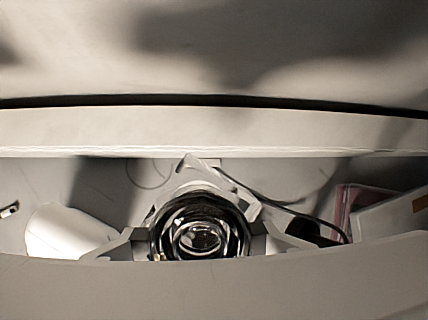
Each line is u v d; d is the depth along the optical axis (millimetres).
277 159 392
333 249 83
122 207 354
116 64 225
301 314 55
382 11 142
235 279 71
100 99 318
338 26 166
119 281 70
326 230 389
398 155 395
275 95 321
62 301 59
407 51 189
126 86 280
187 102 346
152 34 181
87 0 135
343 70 240
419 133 334
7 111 262
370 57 208
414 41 172
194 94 315
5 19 137
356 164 411
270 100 341
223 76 263
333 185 400
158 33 180
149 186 363
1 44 165
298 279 69
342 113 318
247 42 196
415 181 426
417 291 55
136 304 61
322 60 222
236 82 279
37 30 157
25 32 156
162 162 369
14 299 57
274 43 196
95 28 166
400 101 326
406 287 57
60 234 228
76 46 187
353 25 163
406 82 257
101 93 297
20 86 251
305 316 54
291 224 376
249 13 158
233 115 297
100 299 62
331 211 394
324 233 388
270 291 65
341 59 217
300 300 60
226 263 80
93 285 67
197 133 289
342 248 83
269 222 129
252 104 359
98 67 228
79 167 352
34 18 143
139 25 168
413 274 62
